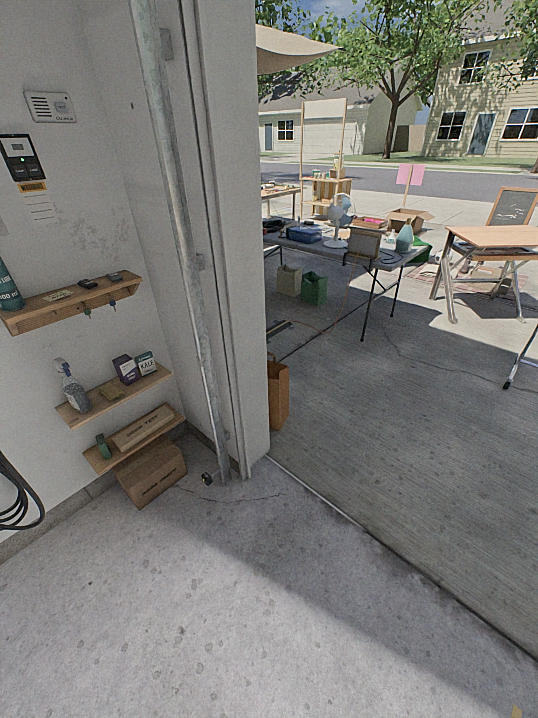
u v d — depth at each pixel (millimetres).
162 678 1103
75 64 948
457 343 2781
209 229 966
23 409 1219
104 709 1046
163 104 776
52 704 1058
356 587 1312
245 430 1498
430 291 3678
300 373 2479
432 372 2457
